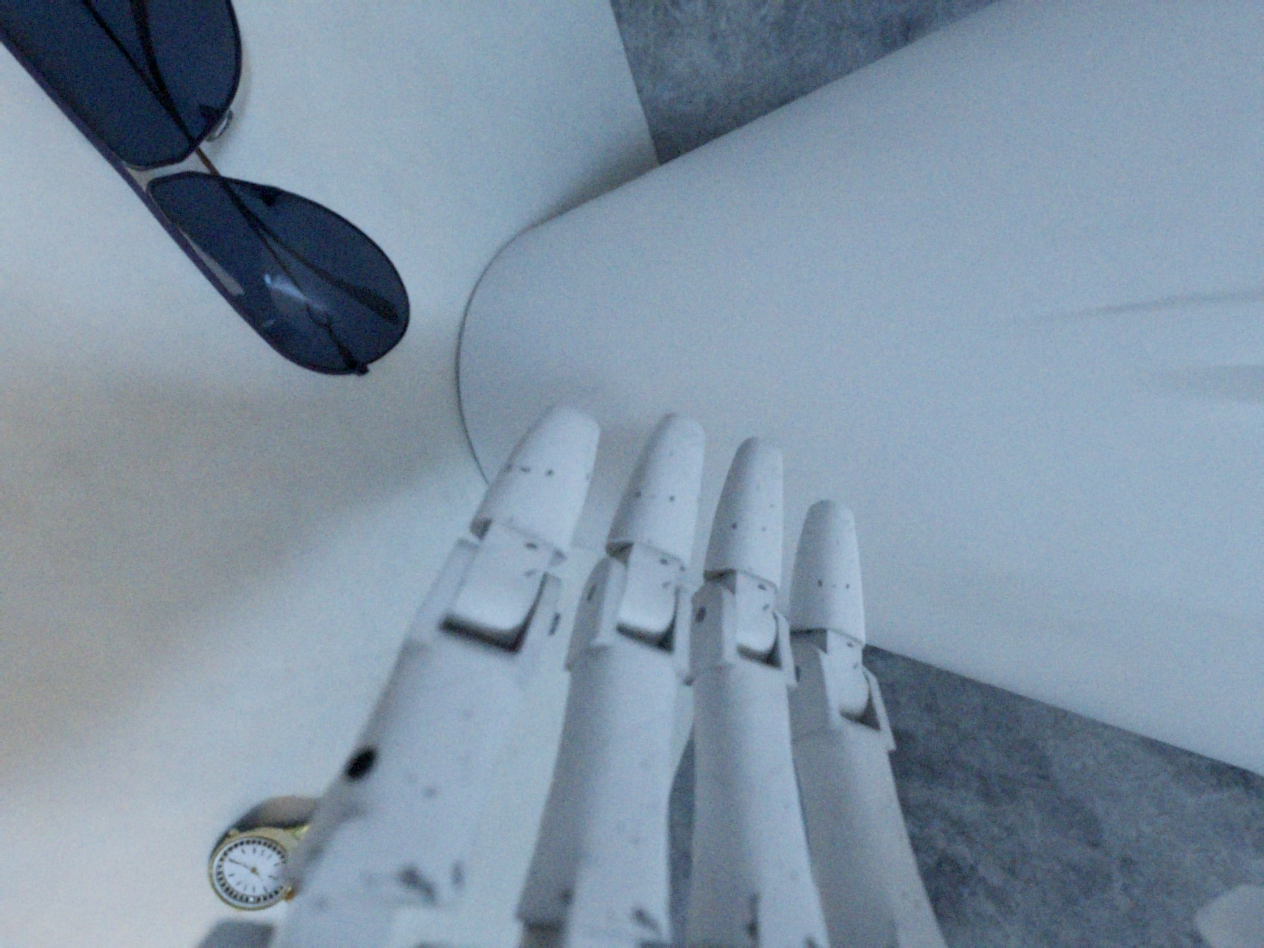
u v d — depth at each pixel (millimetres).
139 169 120
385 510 203
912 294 96
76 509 130
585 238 174
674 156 338
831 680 70
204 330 148
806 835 418
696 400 134
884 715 71
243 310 144
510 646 51
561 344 170
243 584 163
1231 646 83
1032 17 96
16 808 127
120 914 147
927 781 410
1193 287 71
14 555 122
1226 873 315
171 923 157
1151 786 355
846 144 111
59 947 136
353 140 176
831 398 109
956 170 92
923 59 110
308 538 179
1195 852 326
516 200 242
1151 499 80
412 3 188
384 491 201
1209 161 70
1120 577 88
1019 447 89
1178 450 76
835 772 61
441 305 214
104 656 137
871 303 101
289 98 159
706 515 150
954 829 382
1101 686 107
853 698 71
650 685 52
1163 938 308
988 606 108
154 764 149
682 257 136
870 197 103
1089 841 349
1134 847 338
